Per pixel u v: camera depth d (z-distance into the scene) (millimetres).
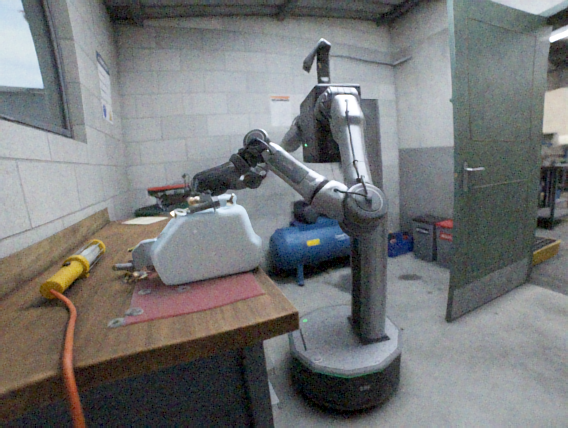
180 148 2280
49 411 333
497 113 1604
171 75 2169
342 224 648
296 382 1212
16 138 655
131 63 2025
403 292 2148
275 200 2699
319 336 1300
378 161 1106
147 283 571
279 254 2348
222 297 501
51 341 368
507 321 1584
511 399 1073
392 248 2915
